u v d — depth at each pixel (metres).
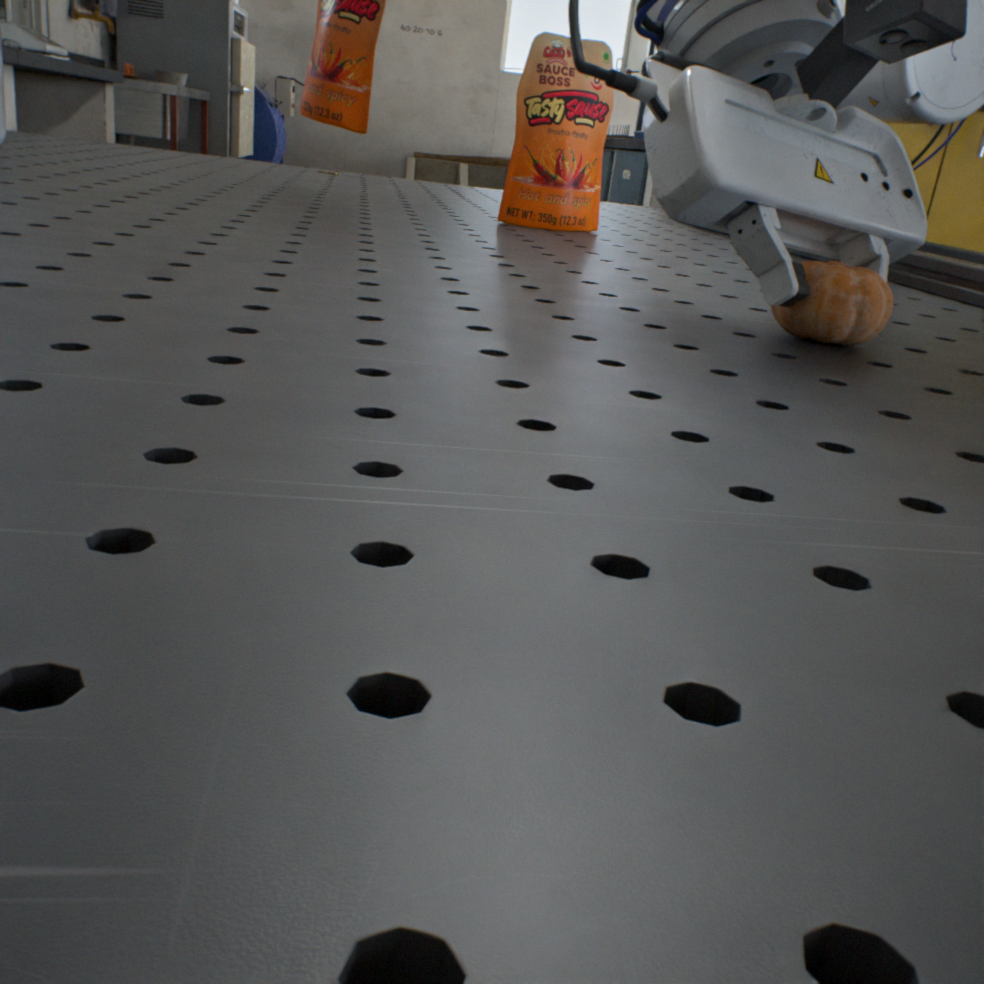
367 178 1.635
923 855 0.124
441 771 0.128
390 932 0.102
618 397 0.342
